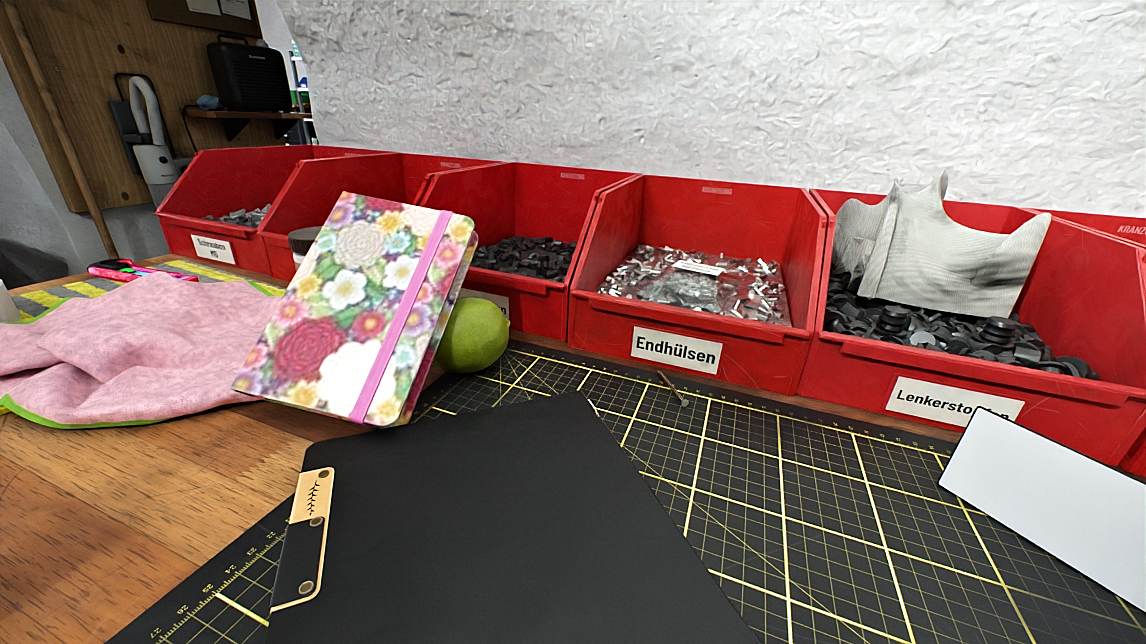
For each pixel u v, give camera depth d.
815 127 0.517
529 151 0.668
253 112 1.600
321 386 0.288
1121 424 0.288
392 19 0.637
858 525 0.242
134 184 1.471
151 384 0.328
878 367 0.331
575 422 0.301
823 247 0.375
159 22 1.453
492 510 0.232
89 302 0.382
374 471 0.253
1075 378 0.288
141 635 0.179
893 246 0.407
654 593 0.195
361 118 0.761
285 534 0.214
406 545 0.212
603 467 0.264
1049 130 0.449
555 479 0.254
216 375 0.348
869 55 0.465
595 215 0.421
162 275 0.415
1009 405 0.306
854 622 0.195
